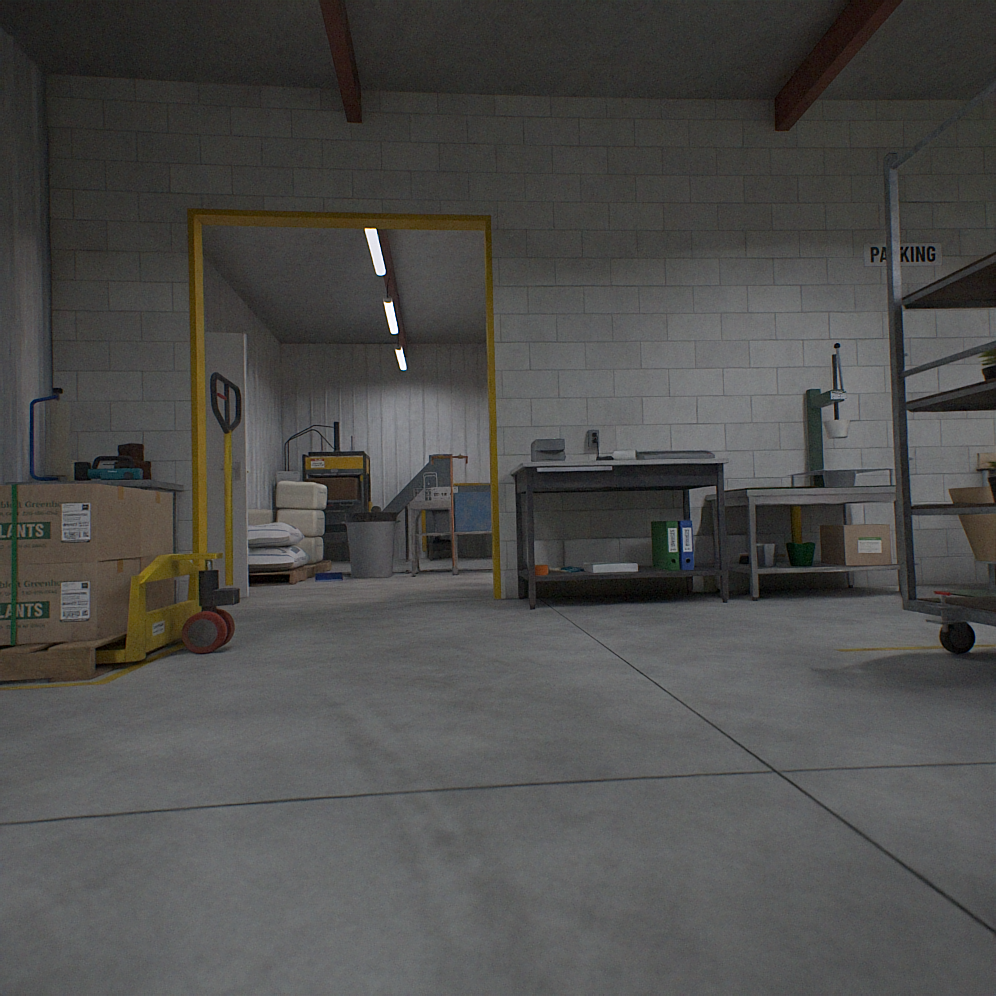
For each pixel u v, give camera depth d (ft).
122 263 15.473
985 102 17.450
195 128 15.742
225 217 15.793
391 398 37.677
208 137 15.758
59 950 2.954
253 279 27.789
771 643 9.429
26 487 8.751
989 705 6.249
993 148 17.419
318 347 37.452
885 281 17.037
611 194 16.531
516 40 14.627
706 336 16.586
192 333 15.523
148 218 15.564
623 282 16.464
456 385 38.022
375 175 16.053
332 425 37.334
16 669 8.272
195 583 10.982
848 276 16.961
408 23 14.081
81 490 8.804
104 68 15.336
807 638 9.766
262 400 32.943
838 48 14.330
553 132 16.471
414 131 16.178
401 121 16.162
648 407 16.385
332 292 29.459
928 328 17.080
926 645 9.106
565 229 16.396
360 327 34.616
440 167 16.196
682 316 16.556
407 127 16.168
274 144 15.881
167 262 15.557
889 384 16.933
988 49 15.630
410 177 16.123
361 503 34.364
